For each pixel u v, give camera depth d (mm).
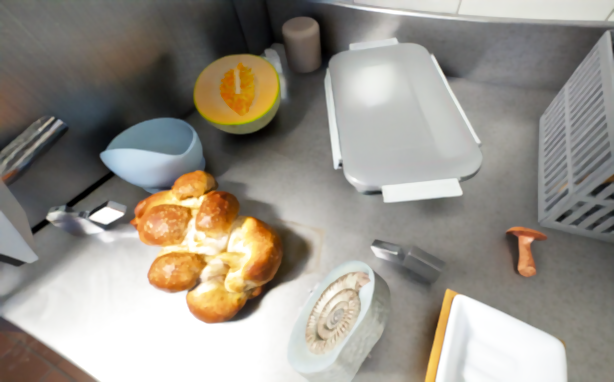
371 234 384
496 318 274
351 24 598
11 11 350
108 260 391
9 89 364
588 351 297
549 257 351
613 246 356
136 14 447
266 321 328
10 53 357
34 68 375
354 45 540
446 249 364
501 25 492
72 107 415
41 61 378
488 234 373
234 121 463
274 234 344
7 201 70
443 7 523
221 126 468
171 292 307
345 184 439
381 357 300
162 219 333
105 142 462
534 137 467
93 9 404
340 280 281
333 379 221
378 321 228
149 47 474
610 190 304
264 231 338
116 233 415
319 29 639
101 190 465
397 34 571
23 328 350
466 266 350
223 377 301
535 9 476
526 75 528
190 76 550
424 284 340
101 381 311
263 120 475
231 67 509
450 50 550
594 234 355
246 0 614
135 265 383
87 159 450
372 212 405
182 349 319
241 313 336
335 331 240
